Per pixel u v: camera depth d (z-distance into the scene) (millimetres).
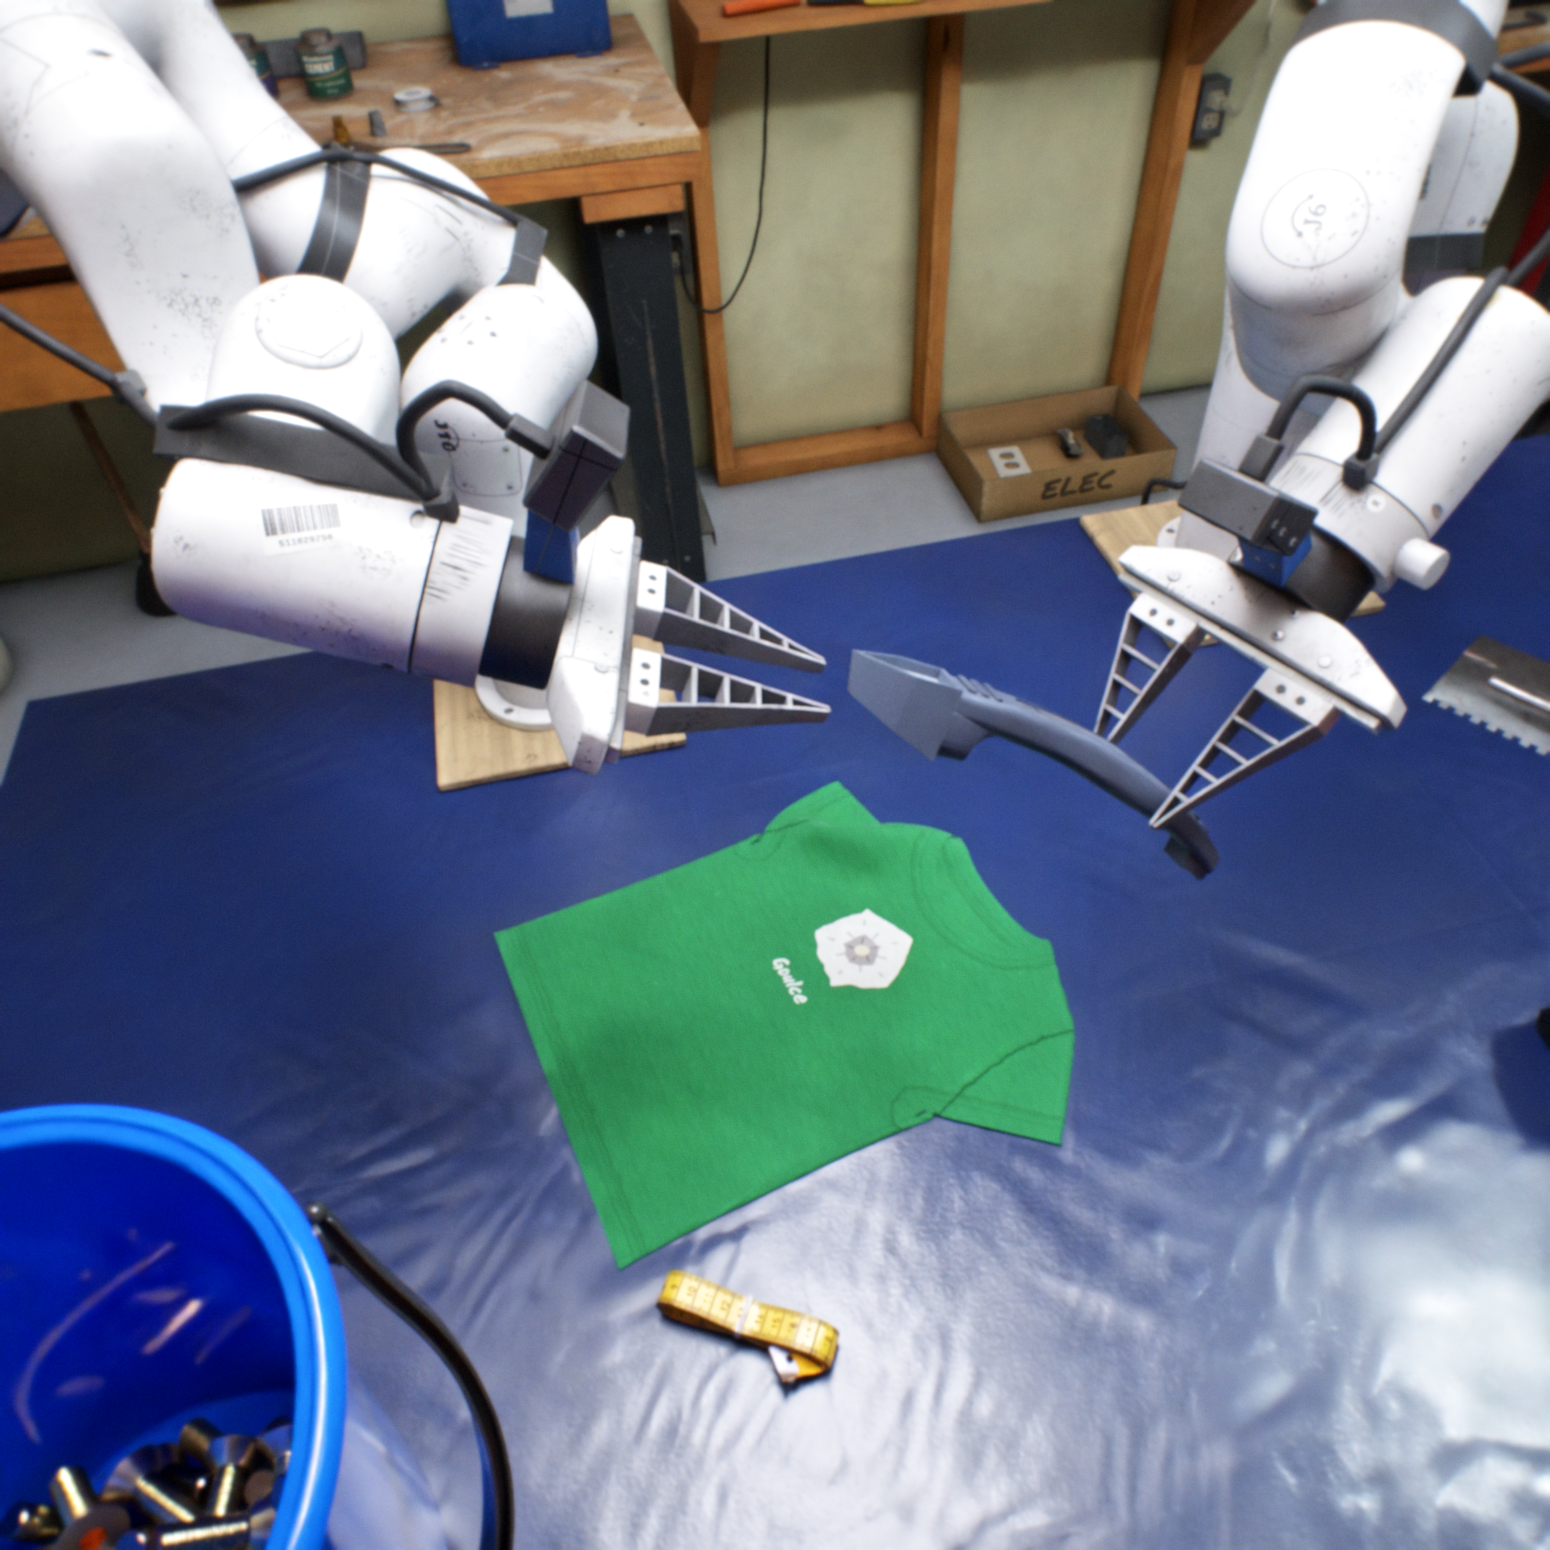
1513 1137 702
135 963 837
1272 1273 654
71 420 2248
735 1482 596
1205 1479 587
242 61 717
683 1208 693
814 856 868
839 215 2302
